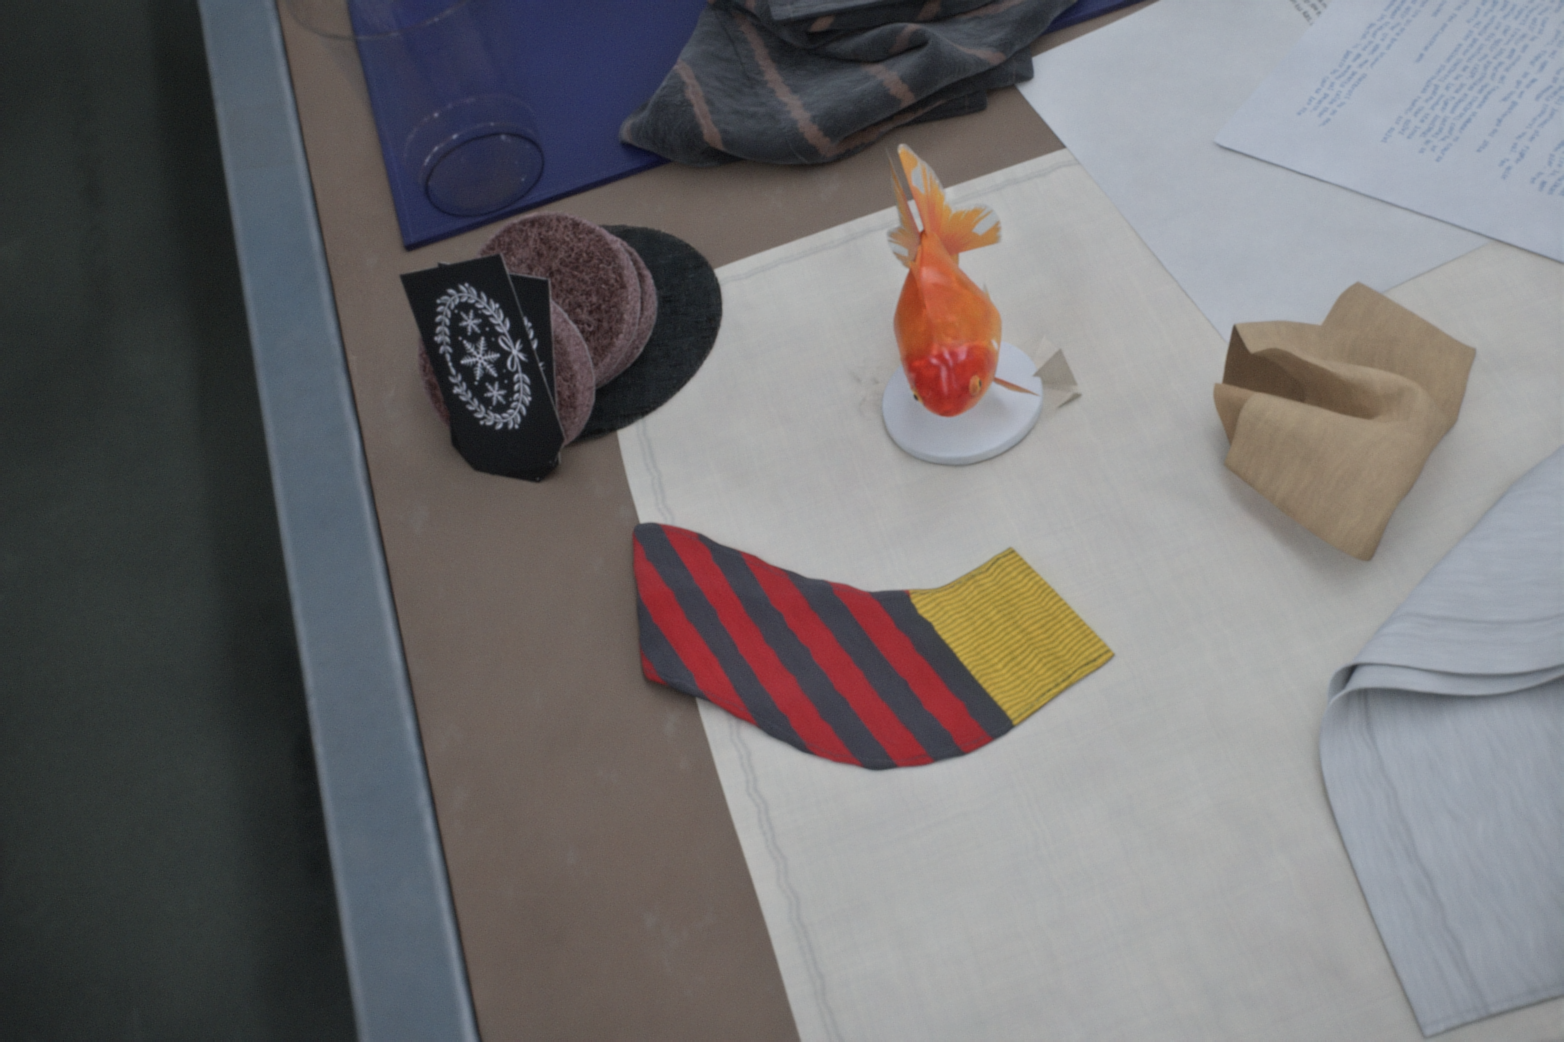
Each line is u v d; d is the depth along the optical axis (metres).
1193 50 1.009
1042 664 0.797
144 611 2.094
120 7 2.770
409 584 0.875
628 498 0.887
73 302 2.409
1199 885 0.731
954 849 0.755
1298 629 0.792
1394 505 0.786
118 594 2.114
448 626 0.858
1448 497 0.819
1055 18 1.036
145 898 1.878
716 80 1.021
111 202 2.514
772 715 0.801
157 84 2.650
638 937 0.754
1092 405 0.877
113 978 1.831
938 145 0.996
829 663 0.811
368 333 0.976
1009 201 0.963
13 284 2.446
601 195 1.012
